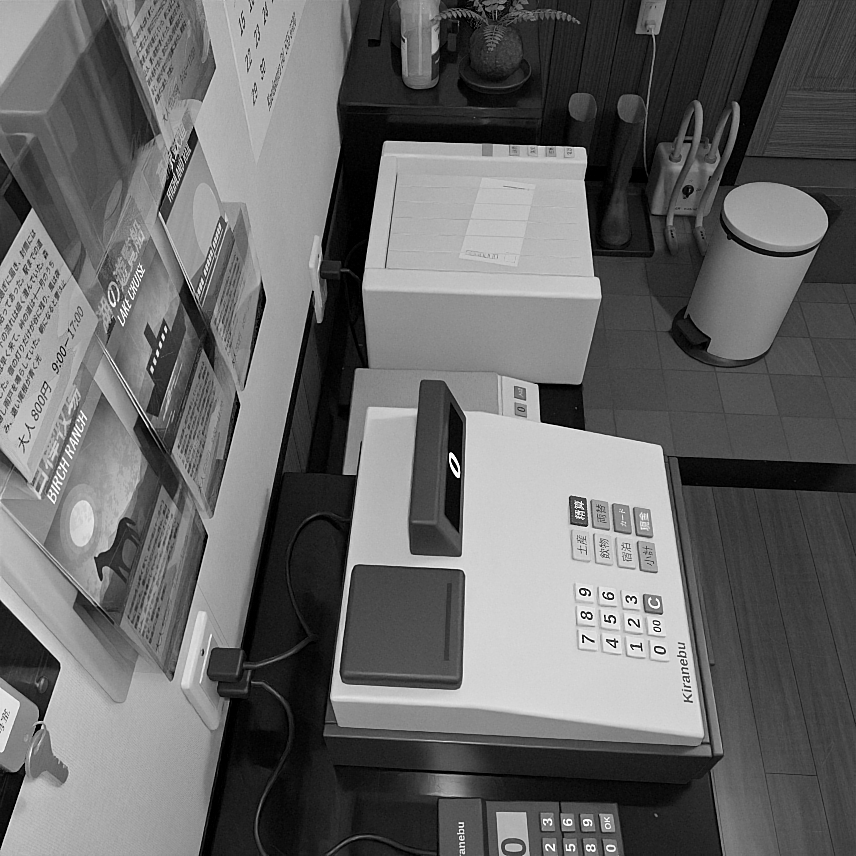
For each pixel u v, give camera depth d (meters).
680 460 2.134
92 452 0.456
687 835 0.776
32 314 0.364
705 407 2.241
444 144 1.364
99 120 0.486
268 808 0.789
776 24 2.385
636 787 0.802
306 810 0.788
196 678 0.697
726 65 2.503
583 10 2.394
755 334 2.245
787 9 2.354
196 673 0.696
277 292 0.980
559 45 2.480
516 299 1.158
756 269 2.073
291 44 0.987
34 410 0.364
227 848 0.768
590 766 0.767
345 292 1.428
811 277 2.552
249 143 0.824
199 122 0.668
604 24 2.423
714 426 2.202
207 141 0.690
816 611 1.880
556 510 0.812
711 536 1.998
